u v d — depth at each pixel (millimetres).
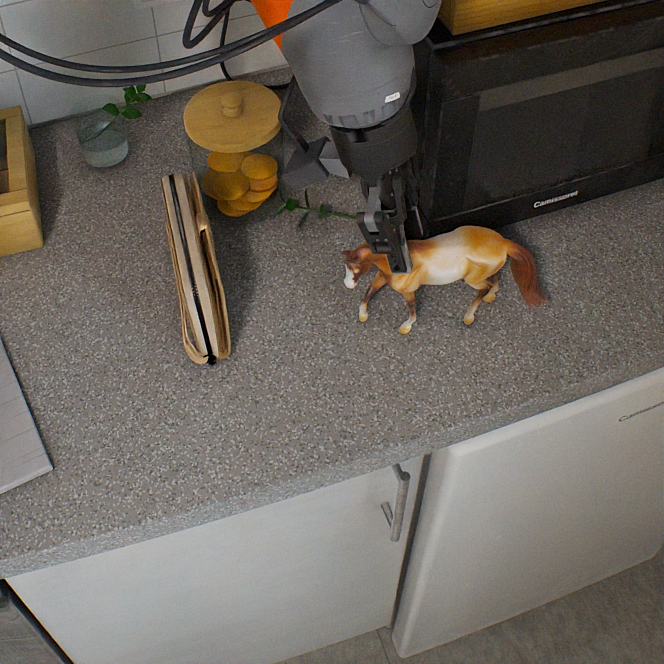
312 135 1172
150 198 1105
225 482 819
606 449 1033
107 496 814
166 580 996
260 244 1038
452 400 868
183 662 1230
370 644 1513
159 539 914
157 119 1216
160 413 879
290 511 959
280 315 961
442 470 945
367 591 1238
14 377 908
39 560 787
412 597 1236
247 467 830
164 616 1076
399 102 719
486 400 865
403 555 1175
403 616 1329
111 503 809
